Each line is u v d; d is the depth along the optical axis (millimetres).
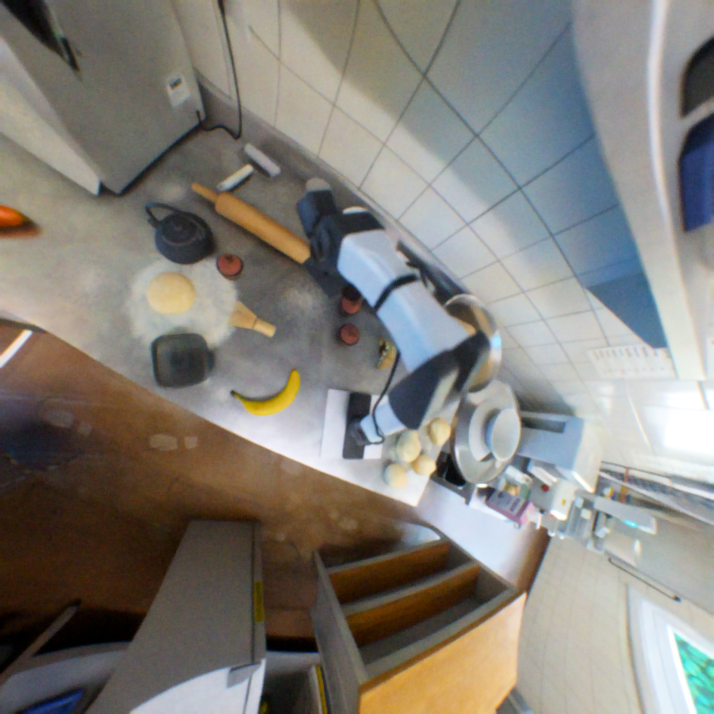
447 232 568
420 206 537
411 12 248
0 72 320
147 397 1140
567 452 834
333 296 473
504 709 2281
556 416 952
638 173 158
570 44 227
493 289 660
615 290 397
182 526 1173
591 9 124
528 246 478
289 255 551
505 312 717
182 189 474
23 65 255
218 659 520
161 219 459
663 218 173
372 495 1656
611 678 1886
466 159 381
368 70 310
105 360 416
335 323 622
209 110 469
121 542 1031
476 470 888
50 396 934
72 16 268
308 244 540
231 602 725
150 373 453
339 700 797
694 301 242
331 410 600
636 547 1501
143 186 438
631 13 123
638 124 143
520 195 387
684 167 180
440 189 469
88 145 316
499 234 493
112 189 398
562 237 408
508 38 236
